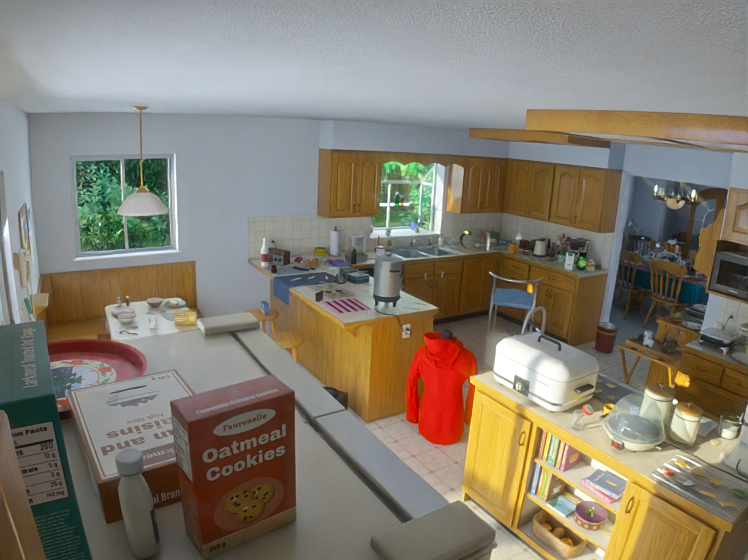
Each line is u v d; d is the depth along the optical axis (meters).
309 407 0.915
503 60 1.198
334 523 0.634
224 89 2.282
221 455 0.537
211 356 1.109
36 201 4.257
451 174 6.674
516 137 4.795
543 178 6.335
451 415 3.829
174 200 5.035
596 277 5.910
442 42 1.043
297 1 0.769
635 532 2.115
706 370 3.486
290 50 1.227
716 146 2.193
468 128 5.572
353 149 5.522
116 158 4.634
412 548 0.561
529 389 2.661
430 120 4.395
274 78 1.827
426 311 4.165
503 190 6.931
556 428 2.478
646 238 8.859
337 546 0.594
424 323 4.209
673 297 6.495
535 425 2.632
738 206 3.446
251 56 1.329
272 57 1.342
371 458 0.773
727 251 3.602
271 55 1.309
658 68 1.053
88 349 1.082
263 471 0.581
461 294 6.548
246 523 0.581
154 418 0.727
